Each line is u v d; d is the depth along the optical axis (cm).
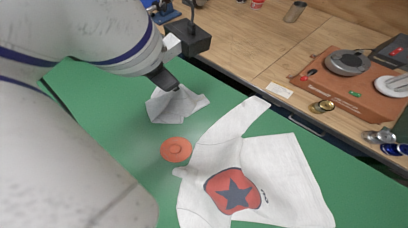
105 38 11.0
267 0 70.8
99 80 50.0
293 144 40.6
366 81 43.8
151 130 42.6
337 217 33.9
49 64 10.7
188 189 35.0
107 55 12.7
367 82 43.7
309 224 31.6
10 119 5.2
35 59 9.3
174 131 42.5
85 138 7.2
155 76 22.1
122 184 5.8
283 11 67.3
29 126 5.4
